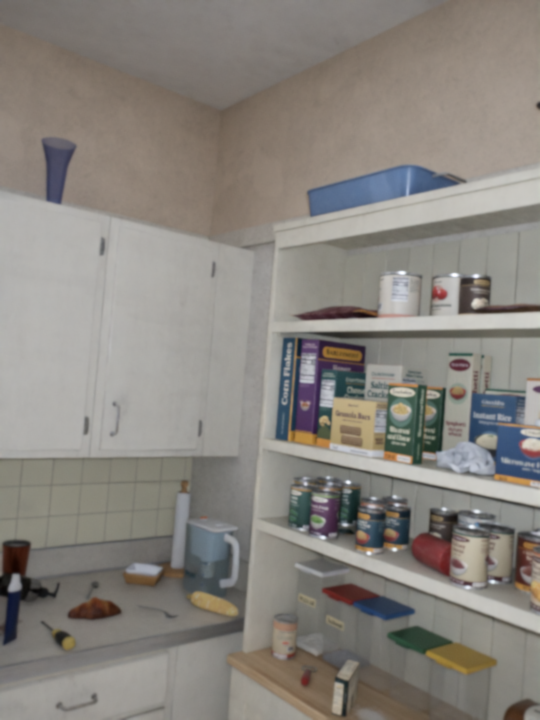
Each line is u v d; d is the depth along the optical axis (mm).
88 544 2344
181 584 2298
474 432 1480
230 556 2346
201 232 2637
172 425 2201
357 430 1597
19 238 1871
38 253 1906
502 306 1346
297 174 2265
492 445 1440
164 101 2518
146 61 2313
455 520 1586
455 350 1686
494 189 1324
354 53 2093
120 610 1973
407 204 1495
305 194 2223
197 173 2619
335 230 1677
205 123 2638
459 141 1747
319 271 1958
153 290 2144
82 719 1716
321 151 2177
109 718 1778
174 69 2357
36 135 2215
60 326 1952
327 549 1603
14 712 1605
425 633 1642
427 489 1718
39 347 1914
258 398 2329
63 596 2083
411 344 1799
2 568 2086
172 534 2577
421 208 1465
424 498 1723
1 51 2137
